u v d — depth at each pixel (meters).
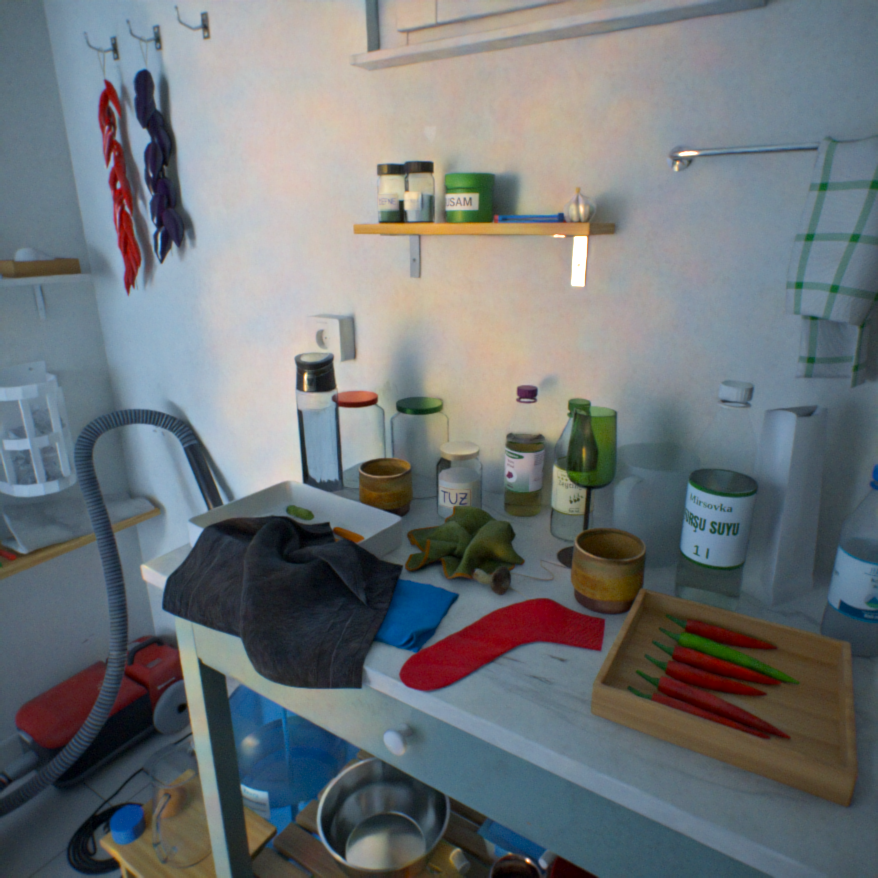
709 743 0.571
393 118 1.052
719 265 0.849
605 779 0.557
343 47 1.067
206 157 1.311
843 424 0.822
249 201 1.279
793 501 0.768
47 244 1.550
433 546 0.885
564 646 0.727
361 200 1.132
